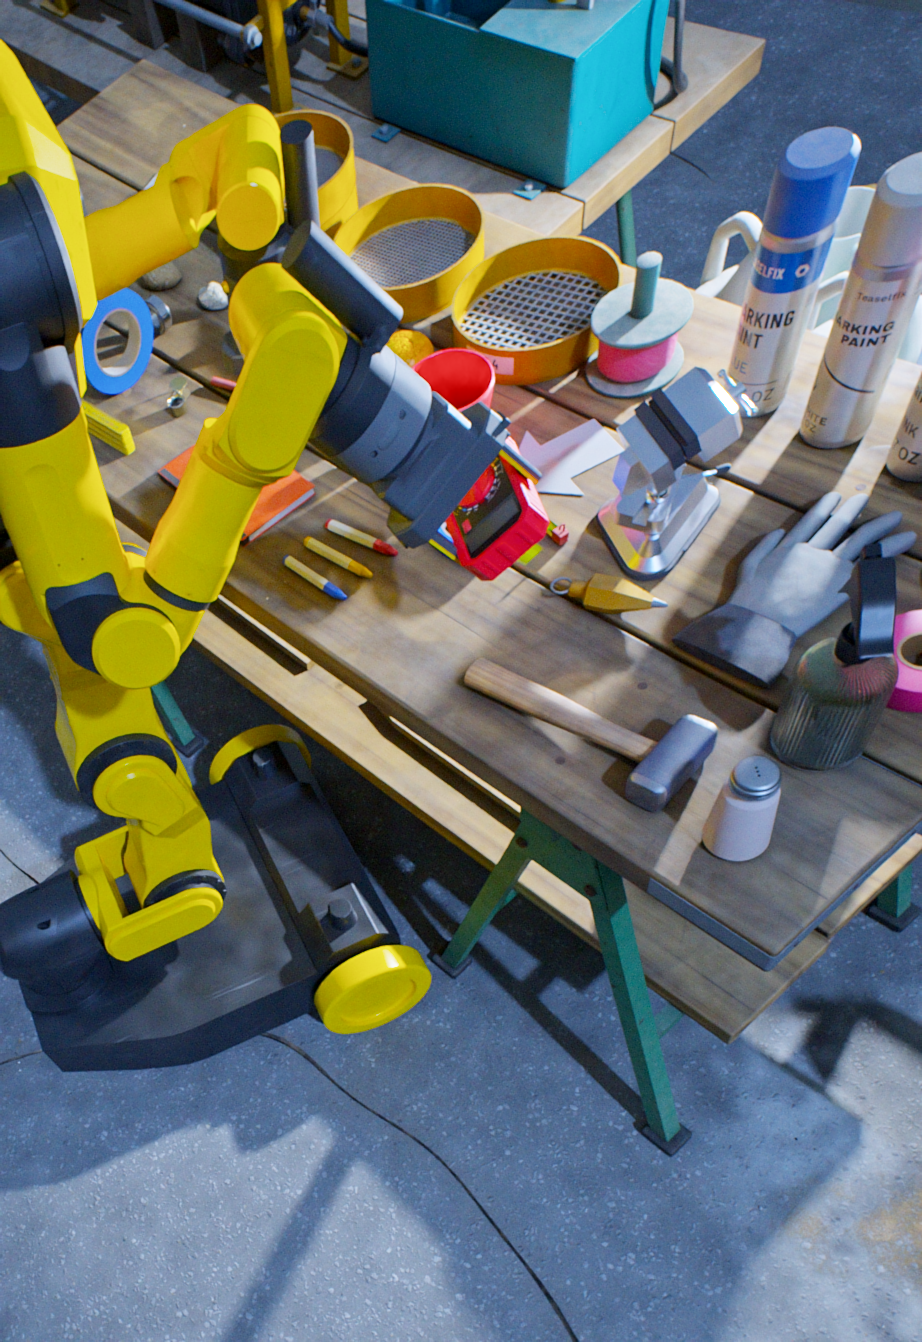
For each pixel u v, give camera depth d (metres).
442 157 2.054
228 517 0.940
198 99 1.922
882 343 1.189
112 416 1.601
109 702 1.419
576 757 1.171
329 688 1.949
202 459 0.917
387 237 1.637
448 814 1.772
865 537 1.194
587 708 1.198
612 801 1.137
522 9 1.866
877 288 1.146
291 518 1.432
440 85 1.993
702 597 1.236
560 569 1.298
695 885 1.074
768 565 1.205
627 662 1.216
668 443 1.151
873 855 1.054
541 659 1.242
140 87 1.975
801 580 1.184
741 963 1.559
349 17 2.318
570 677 1.222
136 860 1.798
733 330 1.417
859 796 1.086
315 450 1.488
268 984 1.845
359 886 1.863
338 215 1.627
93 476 0.904
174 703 2.259
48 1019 1.899
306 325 0.827
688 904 1.077
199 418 1.561
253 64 2.226
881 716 1.122
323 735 1.902
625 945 1.404
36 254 0.786
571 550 1.308
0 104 0.869
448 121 2.023
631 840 1.111
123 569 0.966
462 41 1.912
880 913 1.853
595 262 1.486
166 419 1.574
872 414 1.267
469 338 1.441
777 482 1.290
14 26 2.579
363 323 0.872
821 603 1.170
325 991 1.823
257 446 0.878
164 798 1.536
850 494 1.260
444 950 1.973
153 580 0.984
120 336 1.682
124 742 1.467
